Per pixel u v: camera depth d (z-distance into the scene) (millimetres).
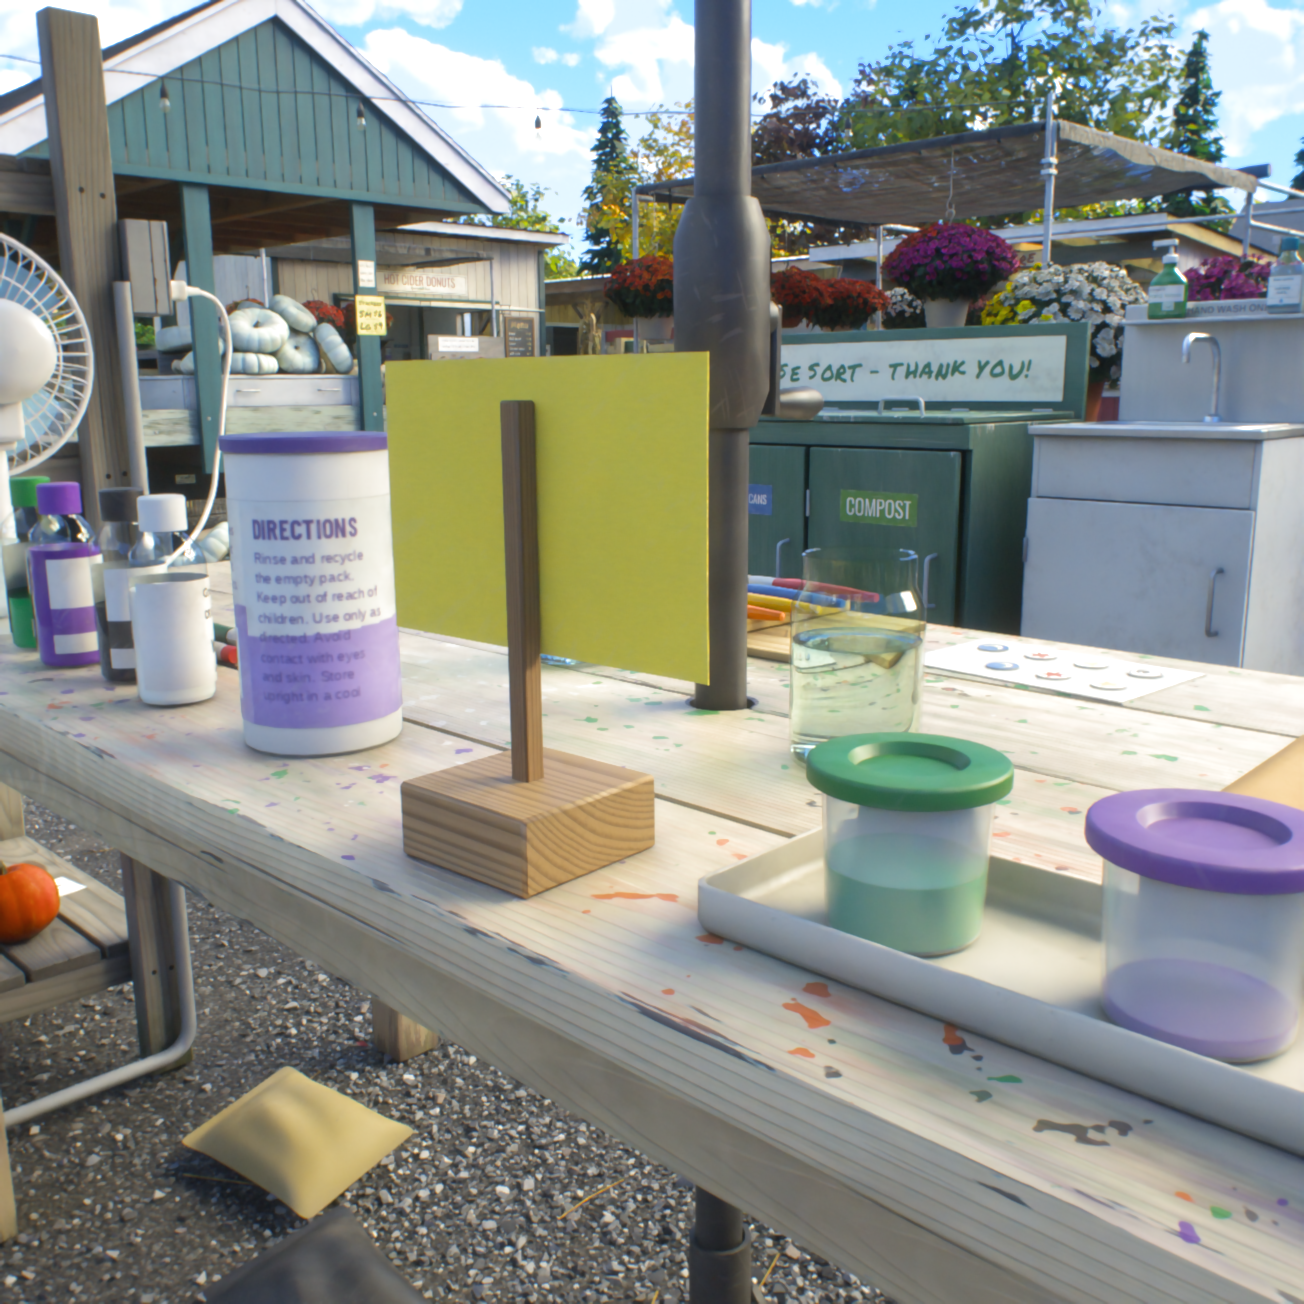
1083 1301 359
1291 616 2535
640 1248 1458
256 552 769
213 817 708
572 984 502
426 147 7378
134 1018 2001
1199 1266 334
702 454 527
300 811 693
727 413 854
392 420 660
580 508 579
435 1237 1480
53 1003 1740
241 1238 1481
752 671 1021
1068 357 2943
